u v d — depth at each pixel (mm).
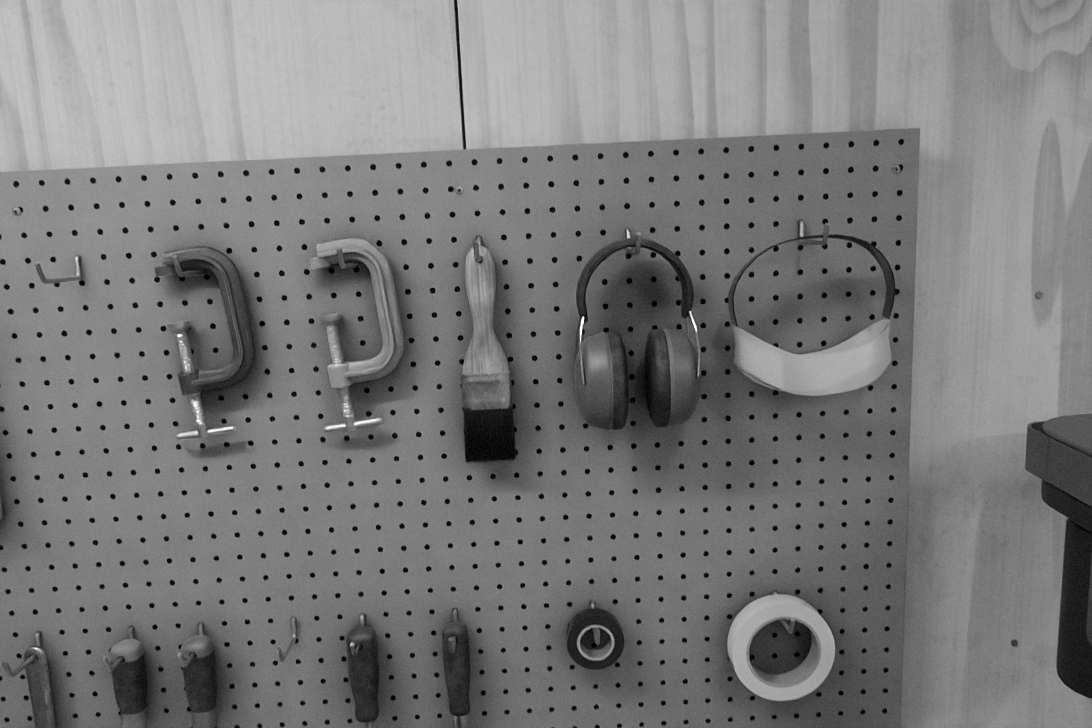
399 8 934
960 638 1086
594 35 944
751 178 942
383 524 1004
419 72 947
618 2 939
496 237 947
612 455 996
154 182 928
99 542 1001
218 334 960
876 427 997
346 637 1004
